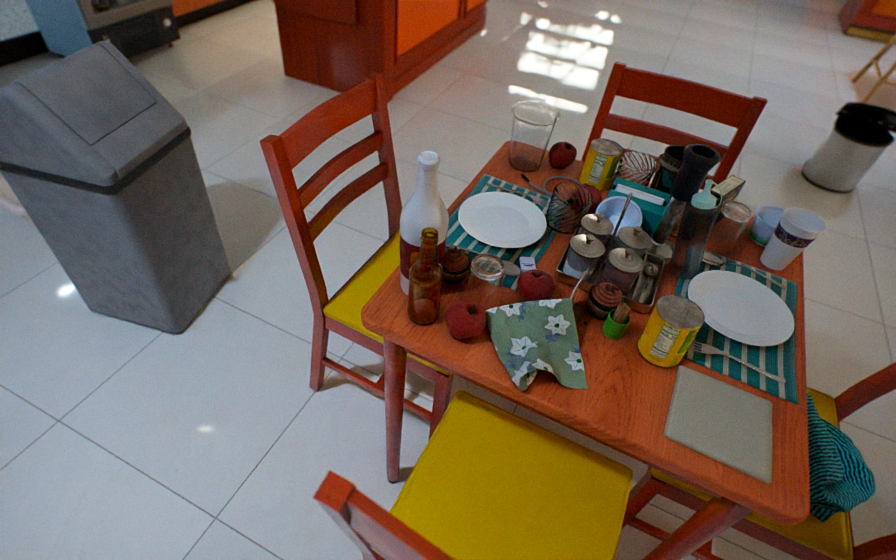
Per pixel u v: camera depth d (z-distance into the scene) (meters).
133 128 1.367
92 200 1.343
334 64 2.992
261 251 2.067
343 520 0.563
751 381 0.861
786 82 3.783
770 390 0.851
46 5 2.852
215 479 1.409
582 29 4.258
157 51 3.311
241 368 1.669
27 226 2.059
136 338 1.718
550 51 3.853
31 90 1.196
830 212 2.603
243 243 2.092
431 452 1.043
